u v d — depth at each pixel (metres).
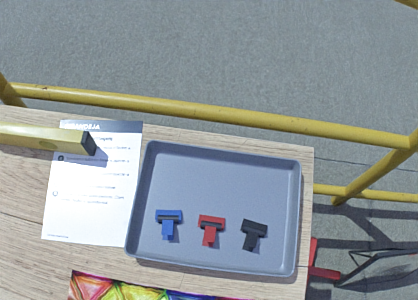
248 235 0.467
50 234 0.477
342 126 0.737
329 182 1.272
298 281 0.455
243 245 0.474
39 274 0.450
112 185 0.513
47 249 0.468
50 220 0.486
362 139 0.731
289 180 0.517
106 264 0.463
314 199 1.243
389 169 0.844
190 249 0.472
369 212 1.224
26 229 0.479
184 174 0.519
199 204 0.500
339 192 1.114
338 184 1.268
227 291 0.450
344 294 1.083
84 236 0.478
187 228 0.485
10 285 0.438
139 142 0.545
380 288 1.083
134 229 0.477
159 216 0.481
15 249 0.464
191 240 0.477
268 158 0.510
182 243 0.475
